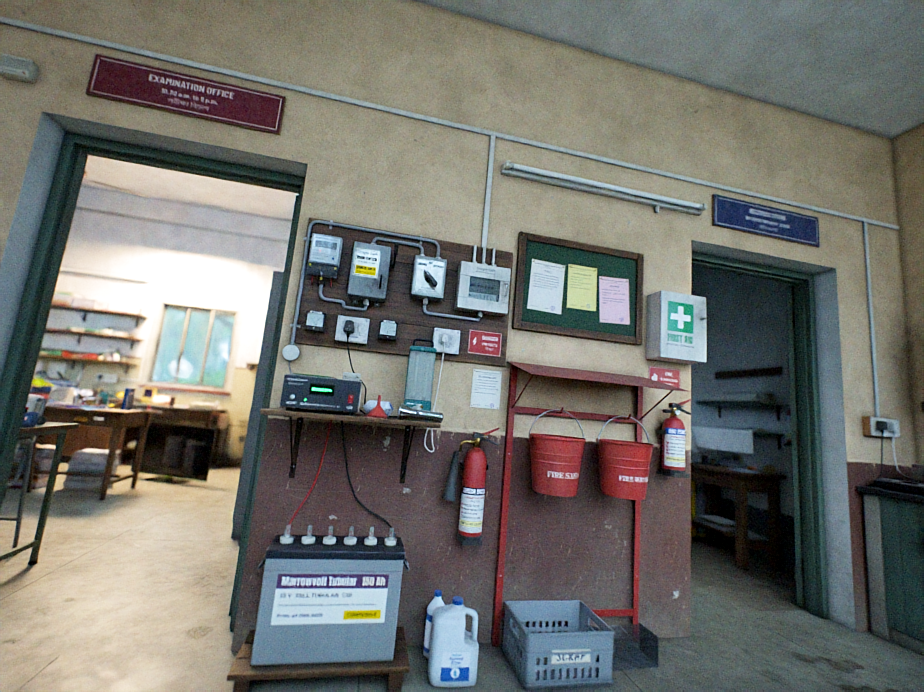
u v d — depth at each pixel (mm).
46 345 5617
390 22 2241
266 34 2081
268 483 1816
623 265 2345
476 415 2061
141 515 3321
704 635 2180
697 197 2544
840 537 2514
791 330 2912
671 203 2453
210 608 2017
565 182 2312
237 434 5711
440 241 2120
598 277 2299
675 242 2464
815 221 2715
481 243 2184
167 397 5497
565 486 1830
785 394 3537
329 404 1580
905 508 2297
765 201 2661
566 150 2366
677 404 2219
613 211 2396
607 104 2487
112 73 1884
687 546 2220
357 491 1892
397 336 2007
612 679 1703
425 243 2101
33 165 1804
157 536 2899
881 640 2300
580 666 1675
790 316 2930
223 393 5987
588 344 2248
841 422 2583
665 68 2581
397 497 1927
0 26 1821
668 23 2292
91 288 5823
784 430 3509
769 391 3681
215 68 1990
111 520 3142
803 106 2781
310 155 2049
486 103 2306
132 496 3842
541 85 2401
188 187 5701
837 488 2561
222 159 2071
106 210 5940
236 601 1852
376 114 2154
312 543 1646
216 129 1966
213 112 1960
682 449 2146
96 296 5823
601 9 2247
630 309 2317
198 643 1734
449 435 2018
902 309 2802
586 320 2247
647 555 2163
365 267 1922
